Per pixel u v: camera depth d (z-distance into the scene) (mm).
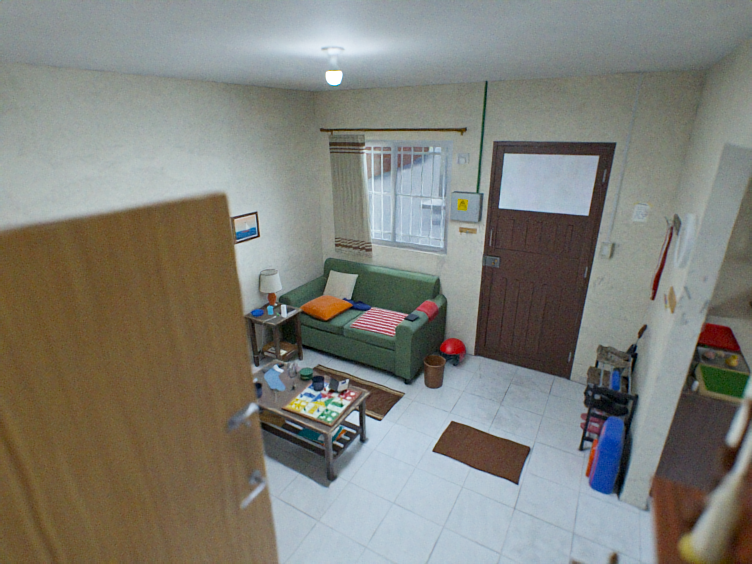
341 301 4094
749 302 2901
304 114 4063
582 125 3064
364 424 2996
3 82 2095
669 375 2175
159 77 2774
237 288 1239
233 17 1294
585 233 3293
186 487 1185
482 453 2916
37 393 802
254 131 3560
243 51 1884
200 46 1756
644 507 2481
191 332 1112
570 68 2564
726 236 1868
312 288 4336
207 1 1126
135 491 1036
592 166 3127
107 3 1133
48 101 2271
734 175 1786
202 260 1106
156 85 2766
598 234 3247
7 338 745
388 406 3405
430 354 3955
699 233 1914
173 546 1177
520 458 2863
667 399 2219
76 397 870
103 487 957
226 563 1401
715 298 2997
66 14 1238
